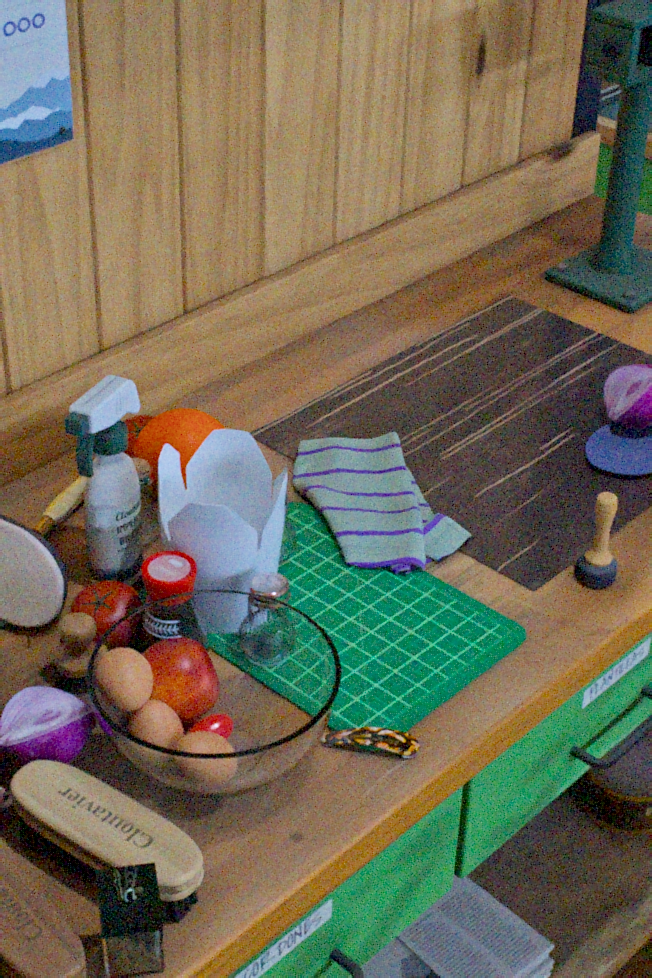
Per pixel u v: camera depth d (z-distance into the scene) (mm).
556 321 1943
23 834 1238
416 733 1345
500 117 2049
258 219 1782
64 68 1485
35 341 1607
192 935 1164
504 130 2068
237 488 1468
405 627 1453
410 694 1379
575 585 1517
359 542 1539
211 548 1371
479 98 1999
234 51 1648
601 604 1494
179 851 1168
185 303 1752
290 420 1742
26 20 1431
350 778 1300
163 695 1270
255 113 1709
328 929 1297
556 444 1716
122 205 1619
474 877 2131
